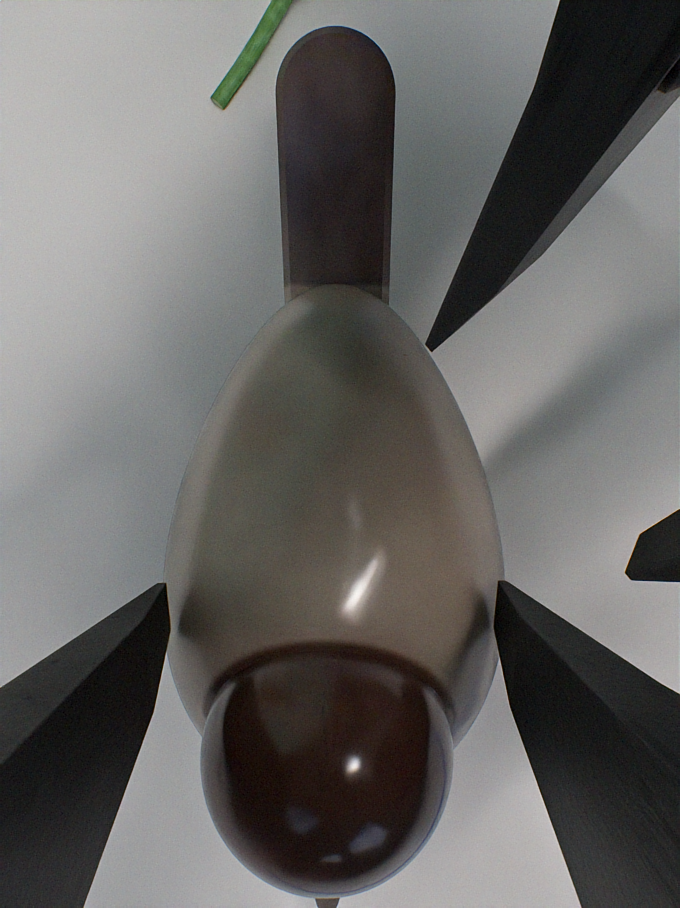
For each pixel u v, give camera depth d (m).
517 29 0.177
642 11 0.059
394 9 0.177
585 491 0.174
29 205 0.178
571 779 0.094
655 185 0.175
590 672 0.091
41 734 0.079
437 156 0.176
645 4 0.058
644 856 0.077
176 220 0.177
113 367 0.177
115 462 0.176
